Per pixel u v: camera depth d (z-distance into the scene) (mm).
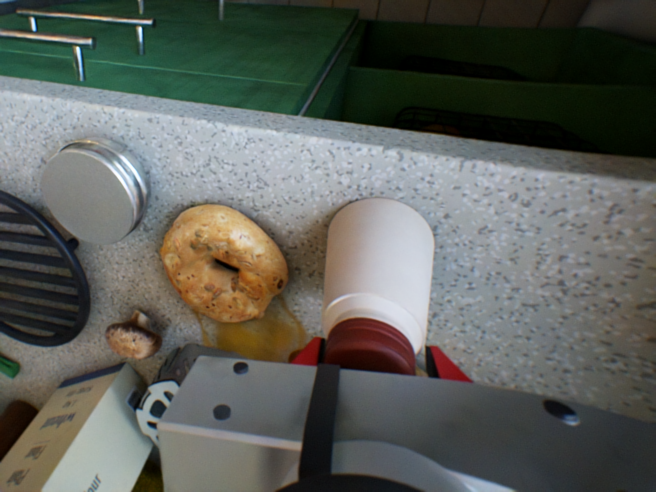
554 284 259
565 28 825
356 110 652
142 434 422
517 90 569
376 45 938
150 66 508
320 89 503
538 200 242
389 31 918
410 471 116
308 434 129
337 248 252
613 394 276
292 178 289
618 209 232
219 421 148
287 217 303
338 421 143
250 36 669
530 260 257
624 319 255
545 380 287
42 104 339
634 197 228
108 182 310
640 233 234
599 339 264
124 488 388
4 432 521
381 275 218
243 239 293
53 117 340
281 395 158
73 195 328
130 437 411
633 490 124
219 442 143
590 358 271
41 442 406
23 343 497
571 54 816
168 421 150
